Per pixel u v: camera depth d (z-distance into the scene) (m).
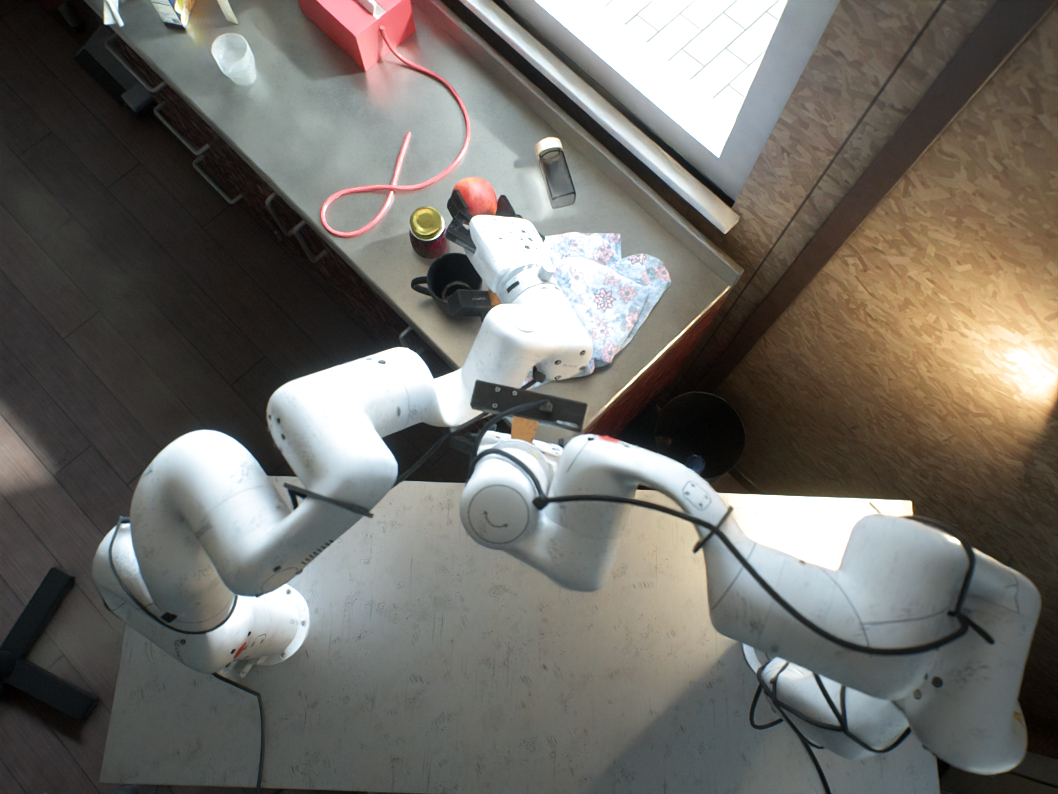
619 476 0.680
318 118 1.420
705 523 0.646
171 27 1.468
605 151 1.348
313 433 0.730
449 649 1.241
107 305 2.288
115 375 2.234
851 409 1.430
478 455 0.786
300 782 1.191
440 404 0.914
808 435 1.639
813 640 0.626
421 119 1.420
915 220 0.983
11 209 2.366
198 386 2.226
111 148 2.420
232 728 1.210
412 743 1.205
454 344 1.310
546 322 0.927
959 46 0.777
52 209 2.366
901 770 1.198
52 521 2.128
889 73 0.859
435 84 1.439
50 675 1.974
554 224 1.367
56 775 1.967
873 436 1.440
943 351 1.122
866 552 0.642
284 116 1.421
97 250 2.333
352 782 1.191
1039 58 0.728
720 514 0.666
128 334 2.265
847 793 1.190
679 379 1.963
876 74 0.873
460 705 1.219
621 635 1.247
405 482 1.309
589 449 0.691
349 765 1.197
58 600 2.028
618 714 1.217
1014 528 1.310
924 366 1.179
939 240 0.977
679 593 1.264
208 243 2.340
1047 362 0.988
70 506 2.138
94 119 2.446
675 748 1.205
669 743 1.206
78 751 1.981
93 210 2.366
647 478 0.667
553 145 1.353
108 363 2.243
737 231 1.297
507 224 1.056
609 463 0.678
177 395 2.219
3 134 2.430
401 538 1.285
